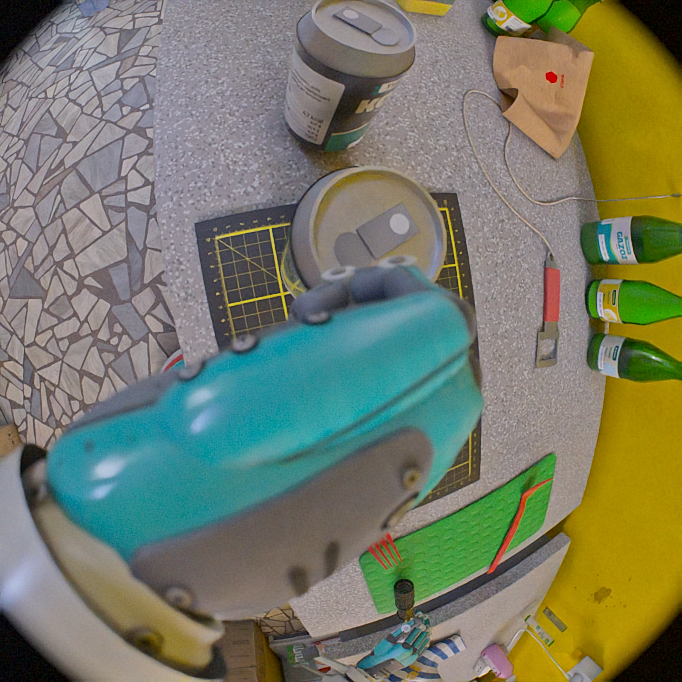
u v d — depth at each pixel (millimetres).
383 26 96
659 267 232
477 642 403
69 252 798
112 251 852
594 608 296
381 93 127
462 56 217
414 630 223
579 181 278
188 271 195
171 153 177
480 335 261
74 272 817
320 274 105
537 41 172
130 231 860
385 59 100
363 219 106
